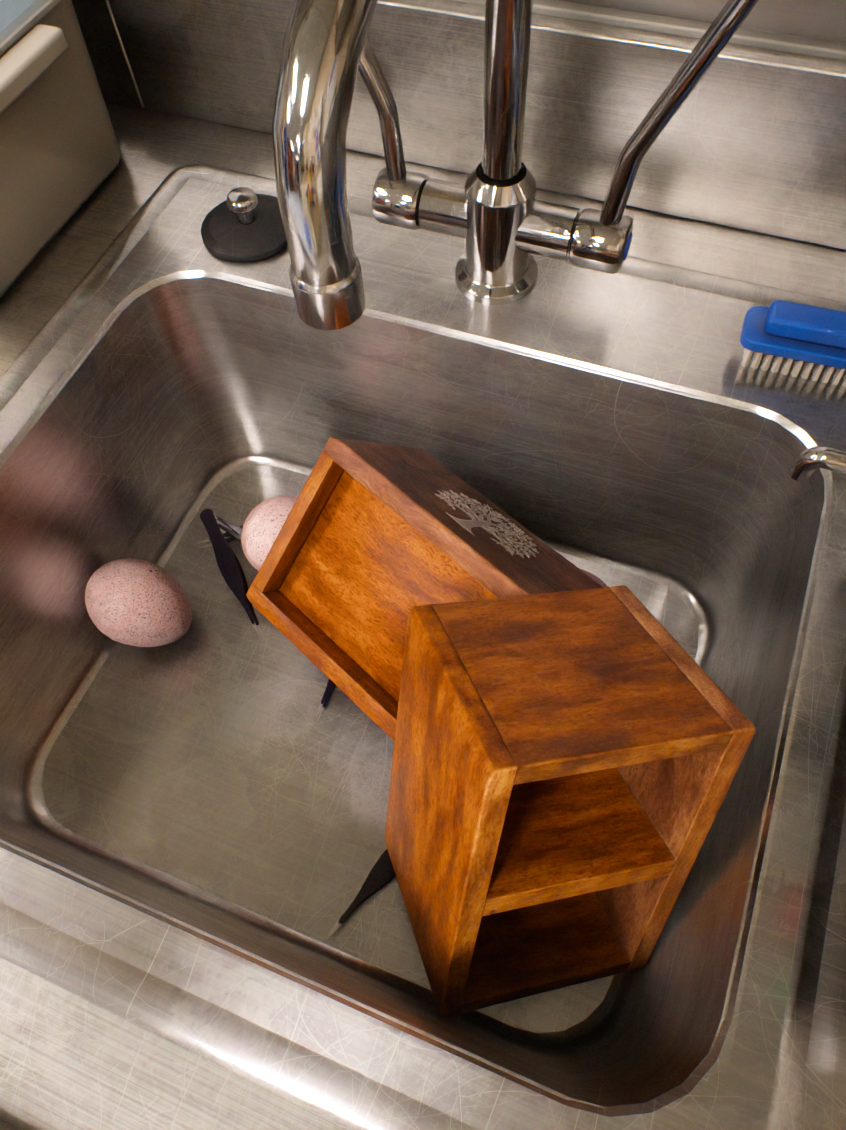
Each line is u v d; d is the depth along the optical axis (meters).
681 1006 0.356
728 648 0.505
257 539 0.547
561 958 0.422
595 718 0.326
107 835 0.522
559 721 0.322
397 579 0.468
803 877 0.327
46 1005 0.321
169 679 0.572
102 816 0.528
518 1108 0.295
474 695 0.331
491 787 0.302
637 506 0.543
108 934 0.330
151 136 0.596
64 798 0.535
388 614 0.473
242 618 0.593
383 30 0.494
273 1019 0.312
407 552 0.463
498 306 0.491
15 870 0.344
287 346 0.547
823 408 0.441
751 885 0.329
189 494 0.634
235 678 0.570
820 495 0.423
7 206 0.497
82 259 0.534
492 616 0.378
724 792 0.352
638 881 0.376
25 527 0.483
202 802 0.529
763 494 0.478
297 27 0.222
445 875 0.362
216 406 0.611
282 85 0.229
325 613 0.496
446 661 0.347
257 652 0.579
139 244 0.535
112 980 0.320
